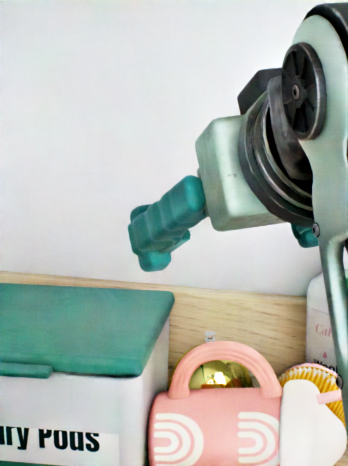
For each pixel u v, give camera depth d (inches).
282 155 20.11
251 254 38.97
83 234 40.35
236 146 21.76
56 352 30.35
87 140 39.29
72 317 32.55
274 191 21.31
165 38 37.55
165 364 34.03
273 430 30.74
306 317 38.35
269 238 38.64
